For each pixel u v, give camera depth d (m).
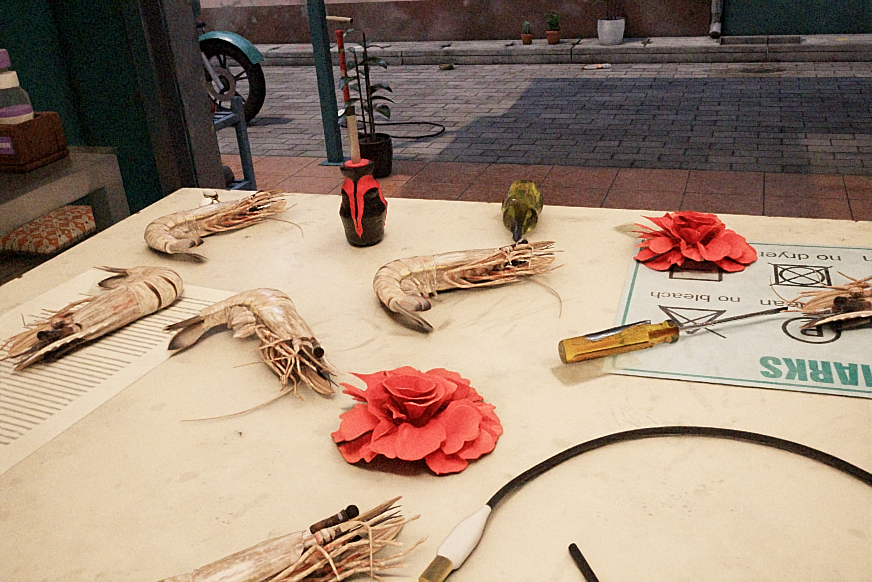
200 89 2.376
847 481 0.382
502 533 0.367
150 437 0.455
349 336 0.544
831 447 0.405
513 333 0.532
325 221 0.744
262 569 0.327
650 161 3.787
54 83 2.355
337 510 0.389
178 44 2.269
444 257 0.586
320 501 0.396
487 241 0.675
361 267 0.645
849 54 5.366
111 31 2.289
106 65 2.342
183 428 0.460
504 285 0.597
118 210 0.847
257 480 0.414
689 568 0.341
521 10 6.350
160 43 2.244
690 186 3.444
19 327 0.591
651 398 0.454
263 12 7.072
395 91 5.559
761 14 5.815
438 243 0.678
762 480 0.387
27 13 2.249
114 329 0.569
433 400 0.414
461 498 0.390
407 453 0.400
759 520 0.363
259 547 0.338
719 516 0.367
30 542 0.384
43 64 2.313
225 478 0.417
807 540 0.350
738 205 3.209
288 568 0.325
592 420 0.439
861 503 0.368
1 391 0.511
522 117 4.683
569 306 0.560
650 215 0.701
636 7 6.068
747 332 0.509
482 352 0.513
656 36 6.106
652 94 4.959
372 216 0.667
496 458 0.416
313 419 0.459
